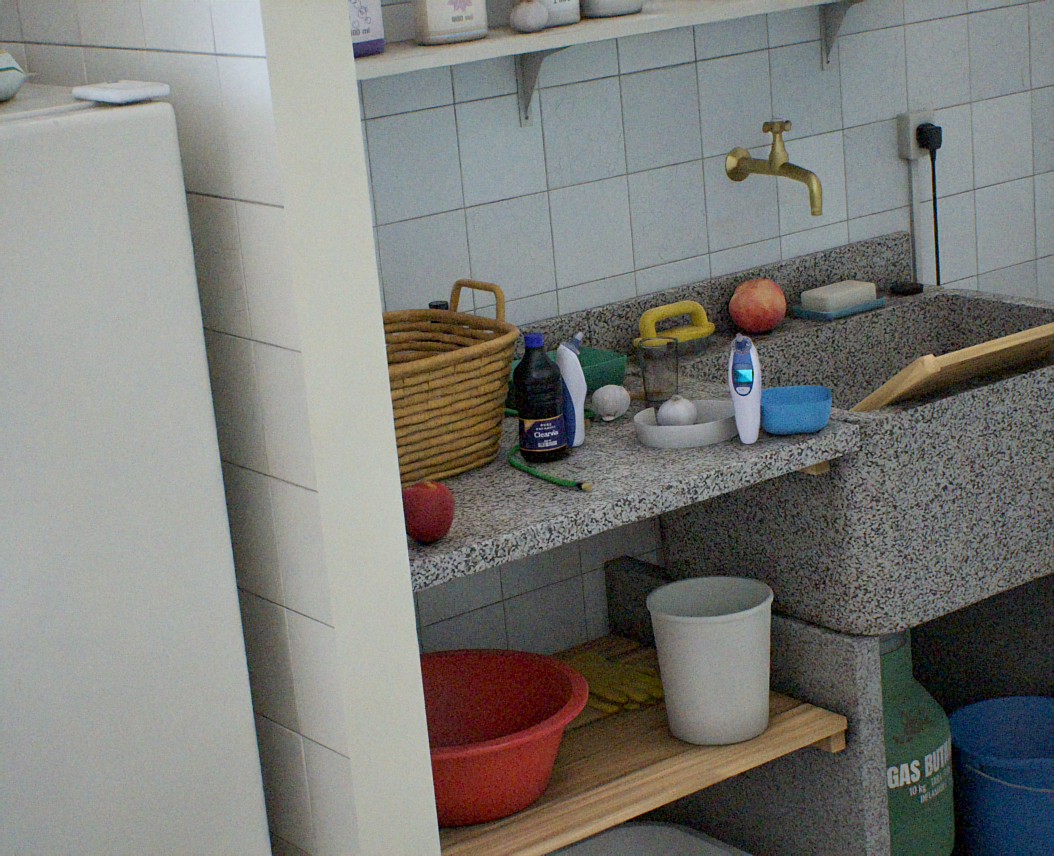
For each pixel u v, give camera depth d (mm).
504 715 3097
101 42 2511
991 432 3150
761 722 3086
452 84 3227
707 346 3460
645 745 3091
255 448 2447
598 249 3433
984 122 3899
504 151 3298
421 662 3114
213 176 2381
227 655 2396
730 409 3036
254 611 2537
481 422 2991
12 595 2235
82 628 2287
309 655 2458
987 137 3909
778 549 3191
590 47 3362
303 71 2269
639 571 3458
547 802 2941
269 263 2330
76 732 2302
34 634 2256
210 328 2465
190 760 2389
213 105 2346
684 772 2995
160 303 2281
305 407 2340
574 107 3362
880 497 3048
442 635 3372
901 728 3365
